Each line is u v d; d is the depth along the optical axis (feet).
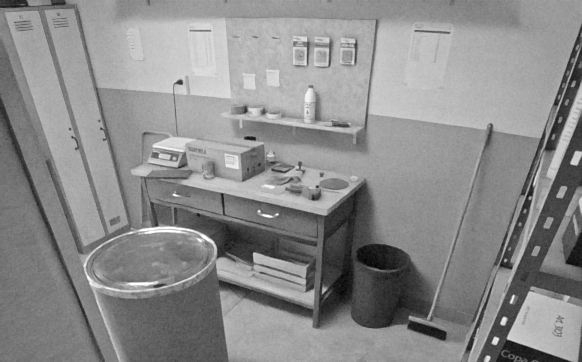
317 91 7.746
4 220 2.000
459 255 8.392
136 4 8.459
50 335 2.477
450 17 6.090
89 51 9.805
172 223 12.130
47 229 2.369
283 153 8.977
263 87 8.216
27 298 2.259
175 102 9.523
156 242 6.028
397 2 6.302
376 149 7.931
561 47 5.649
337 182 7.893
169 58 8.888
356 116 7.679
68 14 9.015
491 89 6.406
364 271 8.276
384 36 6.688
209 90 8.905
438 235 8.362
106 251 5.836
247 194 7.751
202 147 8.136
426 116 7.134
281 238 9.709
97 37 9.443
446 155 7.364
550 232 2.055
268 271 9.287
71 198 10.847
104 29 9.216
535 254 2.355
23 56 8.544
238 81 8.394
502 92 6.356
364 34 6.767
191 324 5.718
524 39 5.808
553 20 5.511
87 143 10.675
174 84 9.236
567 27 5.480
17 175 2.108
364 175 8.375
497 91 6.382
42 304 2.356
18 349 2.315
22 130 2.013
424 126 7.251
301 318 9.508
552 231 2.047
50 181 2.281
